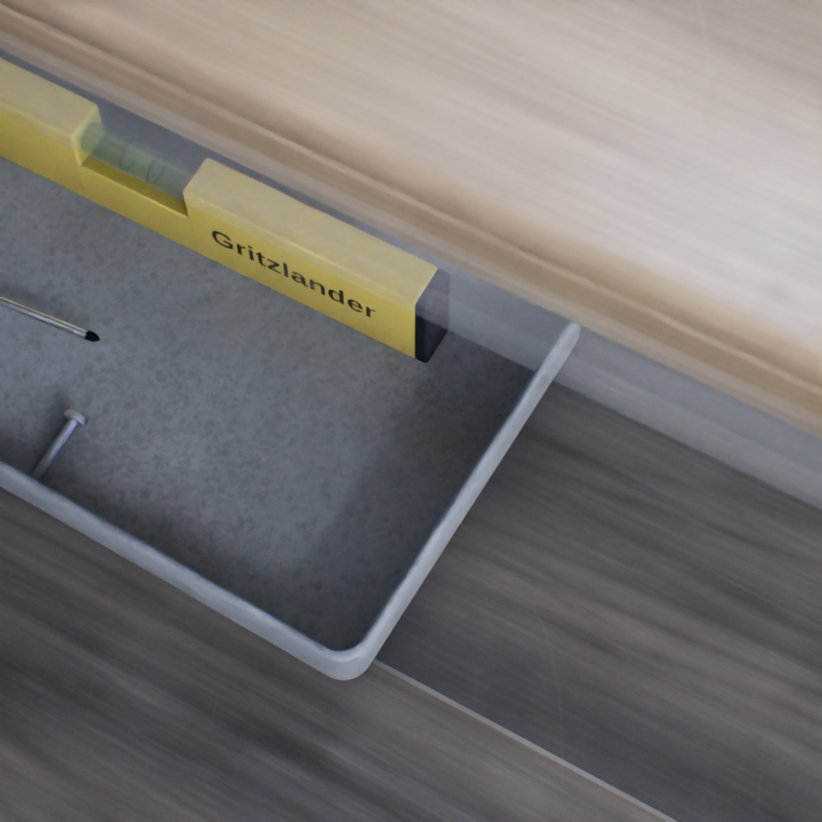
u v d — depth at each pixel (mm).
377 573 804
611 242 369
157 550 781
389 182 394
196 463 827
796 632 795
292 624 794
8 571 810
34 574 809
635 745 774
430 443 831
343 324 858
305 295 853
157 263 873
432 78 386
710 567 808
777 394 382
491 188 376
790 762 770
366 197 402
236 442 832
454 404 840
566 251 380
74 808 764
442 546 801
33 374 848
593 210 371
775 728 777
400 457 828
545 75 386
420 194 392
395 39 390
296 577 803
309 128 393
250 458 828
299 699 783
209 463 827
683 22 391
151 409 839
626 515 819
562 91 384
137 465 827
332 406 839
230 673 788
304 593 800
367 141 385
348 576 803
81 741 776
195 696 784
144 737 776
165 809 763
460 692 784
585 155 377
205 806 764
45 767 771
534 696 783
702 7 393
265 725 778
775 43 389
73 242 878
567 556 811
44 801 765
